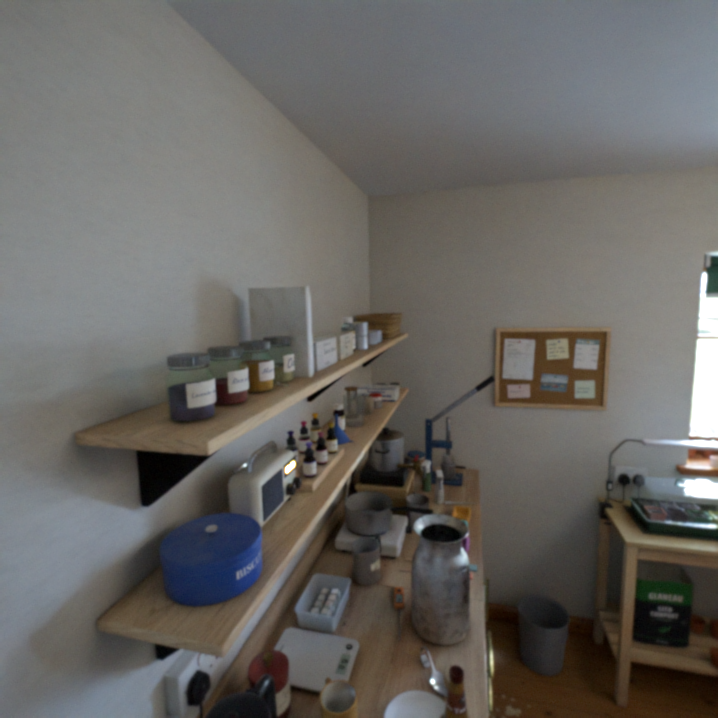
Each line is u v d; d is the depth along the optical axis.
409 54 0.981
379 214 2.314
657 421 2.101
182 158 0.842
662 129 1.466
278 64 1.009
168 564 0.681
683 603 1.922
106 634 0.680
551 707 1.915
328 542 1.668
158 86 0.776
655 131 1.482
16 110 0.536
